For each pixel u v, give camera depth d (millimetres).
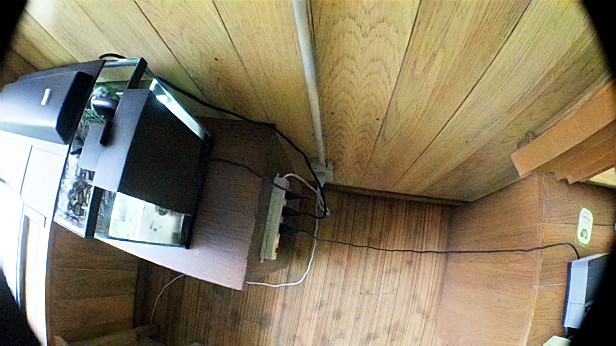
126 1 327
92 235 290
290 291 1191
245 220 581
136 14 359
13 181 309
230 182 609
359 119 619
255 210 586
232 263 556
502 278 638
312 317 1144
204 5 344
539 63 297
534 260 506
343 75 471
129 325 1079
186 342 1137
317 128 652
